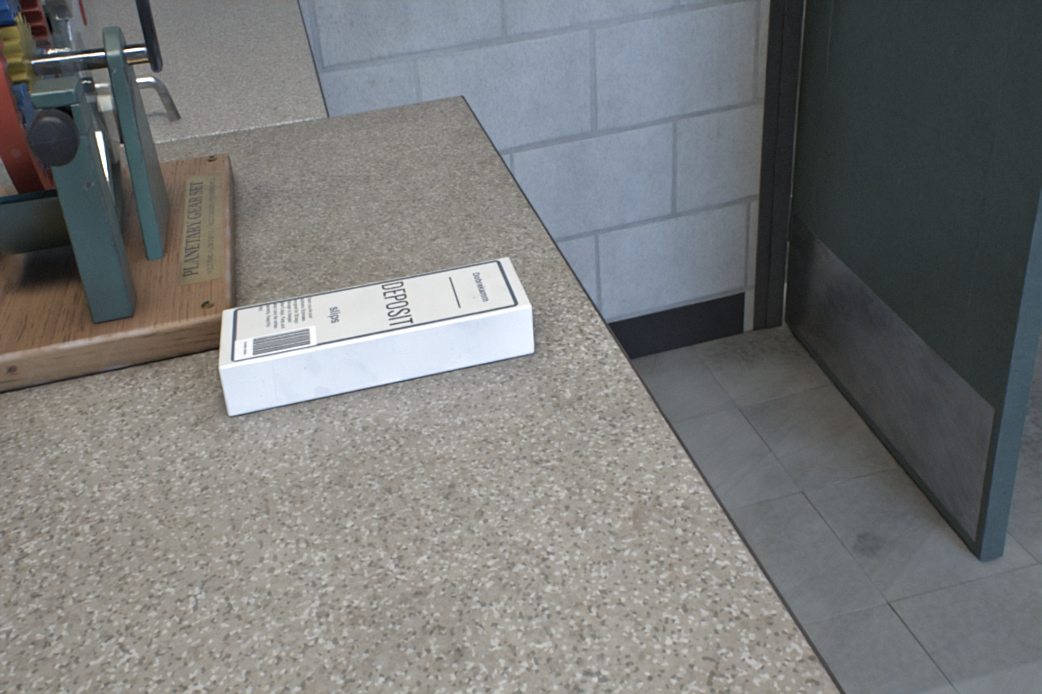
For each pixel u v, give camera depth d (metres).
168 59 1.296
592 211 2.386
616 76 2.274
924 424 2.022
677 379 2.481
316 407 0.622
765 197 2.487
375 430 0.597
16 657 0.475
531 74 2.221
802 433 2.265
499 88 2.213
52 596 0.506
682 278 2.523
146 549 0.527
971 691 1.681
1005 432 1.790
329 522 0.532
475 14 2.140
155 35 0.742
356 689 0.440
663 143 2.368
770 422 2.307
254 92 1.163
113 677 0.459
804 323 2.516
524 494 0.537
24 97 0.697
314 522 0.533
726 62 2.332
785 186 2.485
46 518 0.556
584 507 0.525
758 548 1.977
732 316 2.601
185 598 0.495
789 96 2.394
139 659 0.466
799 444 2.234
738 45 2.324
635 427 0.579
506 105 2.232
